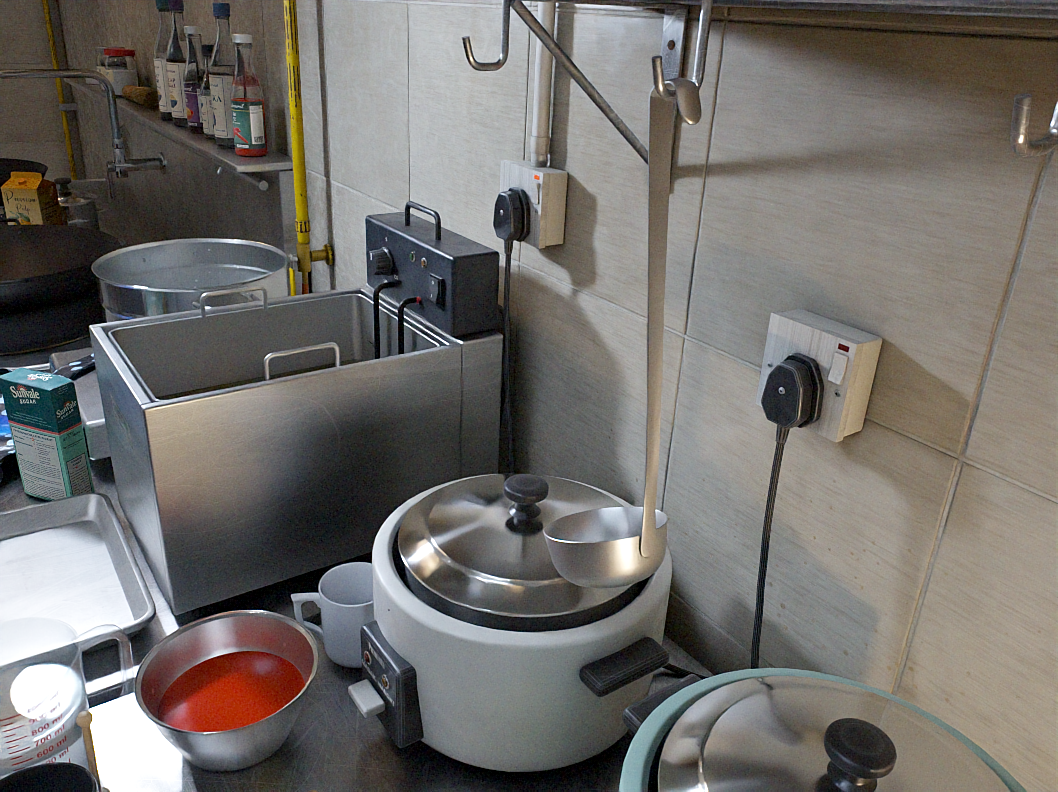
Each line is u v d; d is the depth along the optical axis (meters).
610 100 0.906
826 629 0.807
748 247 0.792
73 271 1.678
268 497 0.950
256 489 0.937
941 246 0.642
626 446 1.000
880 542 0.738
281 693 0.814
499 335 1.055
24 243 1.953
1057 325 0.586
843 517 0.765
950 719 0.717
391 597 0.744
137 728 0.818
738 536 0.878
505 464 1.242
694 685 0.661
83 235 1.955
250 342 1.139
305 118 1.590
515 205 0.989
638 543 0.569
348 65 1.399
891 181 0.664
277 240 1.694
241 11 1.753
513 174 1.010
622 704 0.767
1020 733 0.668
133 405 0.874
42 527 1.107
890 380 0.699
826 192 0.713
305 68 1.544
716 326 0.845
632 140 0.824
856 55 0.667
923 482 0.693
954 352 0.650
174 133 1.878
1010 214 0.596
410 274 1.090
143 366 1.070
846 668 0.797
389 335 1.145
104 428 1.219
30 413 1.113
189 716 0.783
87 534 1.101
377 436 1.004
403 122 1.285
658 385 0.543
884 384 0.704
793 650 0.847
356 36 1.355
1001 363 0.622
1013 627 0.655
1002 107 0.587
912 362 0.680
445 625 0.711
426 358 1.003
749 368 0.822
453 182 1.201
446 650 0.712
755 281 0.794
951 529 0.681
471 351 1.037
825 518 0.782
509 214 0.990
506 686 0.710
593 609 0.737
